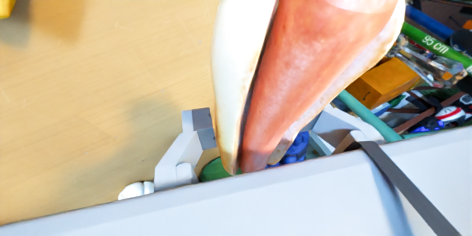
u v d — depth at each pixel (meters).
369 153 0.063
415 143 0.068
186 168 0.067
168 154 0.071
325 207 0.053
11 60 0.112
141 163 0.255
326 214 0.051
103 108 0.164
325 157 0.065
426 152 0.065
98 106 0.160
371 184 0.057
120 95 0.162
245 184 0.056
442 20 1.923
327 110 0.090
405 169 0.061
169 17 0.132
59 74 0.129
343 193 0.055
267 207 0.052
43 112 0.143
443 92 2.339
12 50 0.108
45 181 0.200
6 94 0.124
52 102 0.141
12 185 0.184
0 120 0.134
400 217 0.052
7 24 0.100
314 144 2.355
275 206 0.052
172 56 0.156
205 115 0.086
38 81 0.126
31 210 0.226
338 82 0.053
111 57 0.135
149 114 0.194
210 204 0.052
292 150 0.433
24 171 0.178
